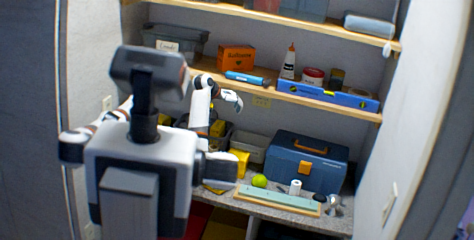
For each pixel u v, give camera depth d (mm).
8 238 2016
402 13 1564
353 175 2011
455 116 750
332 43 1831
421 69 1081
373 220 1264
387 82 1653
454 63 743
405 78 1290
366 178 1634
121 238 954
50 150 1577
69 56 1416
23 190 1760
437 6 985
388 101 1536
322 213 1683
